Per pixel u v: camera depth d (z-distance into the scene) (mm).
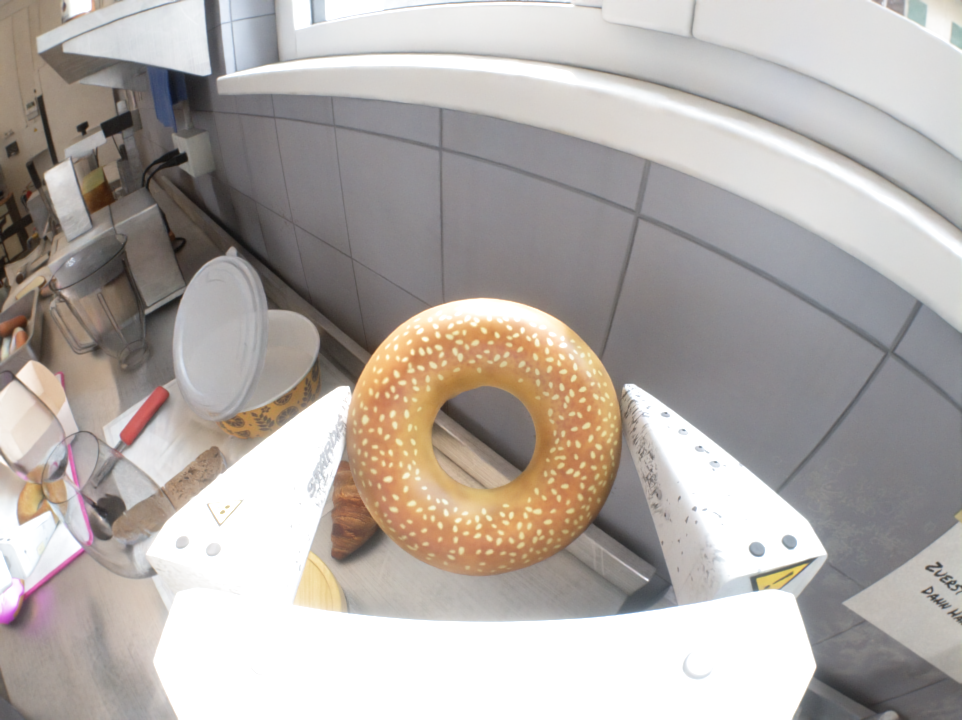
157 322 636
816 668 250
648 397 147
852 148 159
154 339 602
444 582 369
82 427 457
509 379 149
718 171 150
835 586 210
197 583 81
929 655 143
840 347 159
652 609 344
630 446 148
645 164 191
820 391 177
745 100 193
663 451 118
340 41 398
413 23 322
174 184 1144
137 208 548
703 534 88
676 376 245
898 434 147
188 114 663
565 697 53
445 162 287
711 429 244
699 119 144
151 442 454
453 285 356
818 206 126
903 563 160
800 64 143
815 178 121
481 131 250
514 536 138
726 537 83
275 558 93
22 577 155
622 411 158
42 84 1316
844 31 111
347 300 524
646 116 159
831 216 123
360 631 65
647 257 220
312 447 125
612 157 202
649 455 128
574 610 350
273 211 564
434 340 146
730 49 179
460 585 368
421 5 333
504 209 274
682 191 185
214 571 77
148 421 468
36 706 164
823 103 158
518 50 278
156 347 588
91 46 289
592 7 221
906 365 133
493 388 394
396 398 144
